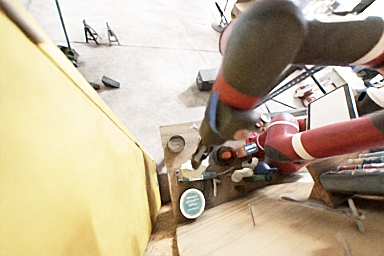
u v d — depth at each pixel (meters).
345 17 0.221
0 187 0.102
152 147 1.549
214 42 2.882
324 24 0.222
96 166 0.244
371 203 0.332
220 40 0.249
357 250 0.219
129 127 1.578
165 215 0.899
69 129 0.190
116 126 0.391
